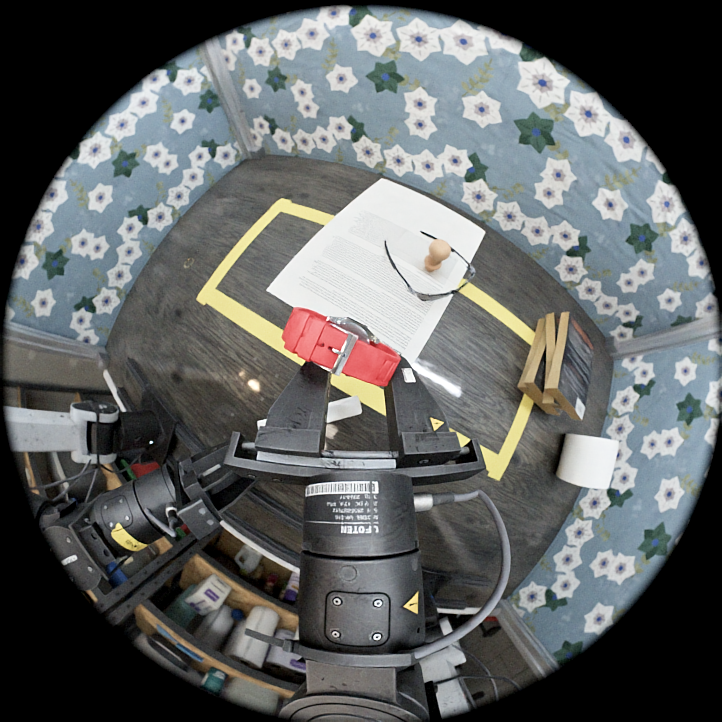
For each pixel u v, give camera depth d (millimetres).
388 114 221
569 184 159
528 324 344
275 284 343
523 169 201
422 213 374
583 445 230
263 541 262
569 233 242
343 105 220
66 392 394
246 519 284
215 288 343
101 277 234
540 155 153
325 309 338
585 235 214
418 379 143
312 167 398
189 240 364
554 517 284
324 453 104
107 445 152
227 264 350
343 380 323
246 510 287
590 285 291
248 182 393
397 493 78
